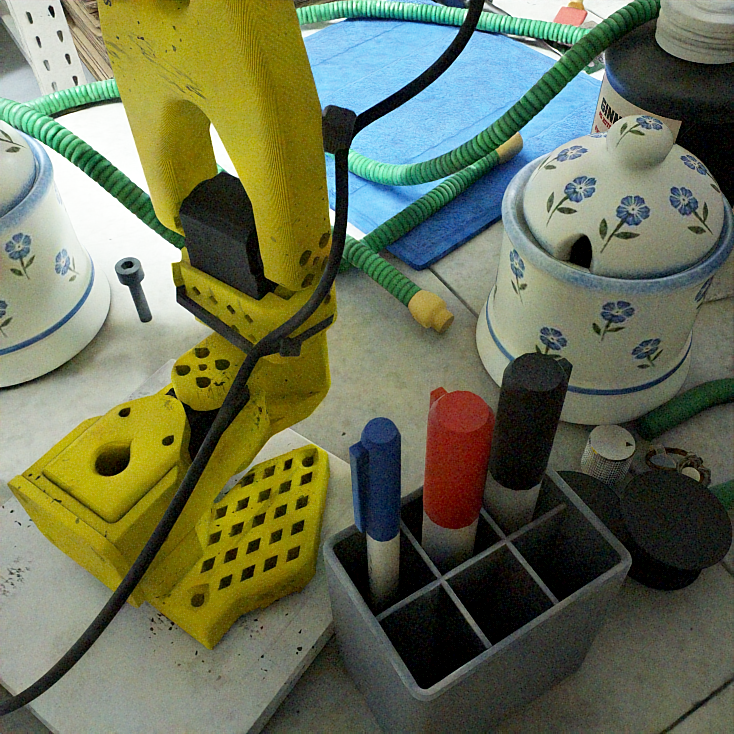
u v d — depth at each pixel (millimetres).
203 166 262
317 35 603
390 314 418
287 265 243
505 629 276
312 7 612
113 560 244
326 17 614
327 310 285
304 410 330
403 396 382
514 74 560
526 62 570
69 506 253
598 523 241
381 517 207
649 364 346
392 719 254
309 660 293
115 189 370
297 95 208
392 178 460
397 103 225
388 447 184
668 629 306
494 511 254
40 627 300
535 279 327
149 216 375
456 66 569
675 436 364
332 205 471
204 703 280
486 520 249
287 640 294
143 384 375
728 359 392
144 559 216
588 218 305
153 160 248
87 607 304
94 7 1897
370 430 186
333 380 390
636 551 323
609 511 312
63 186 497
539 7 632
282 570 293
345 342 406
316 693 294
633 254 302
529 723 285
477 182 482
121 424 271
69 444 269
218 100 210
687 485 317
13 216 341
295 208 229
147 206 374
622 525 308
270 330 268
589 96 539
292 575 294
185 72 210
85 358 403
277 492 315
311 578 309
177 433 268
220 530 304
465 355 398
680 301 318
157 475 259
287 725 287
